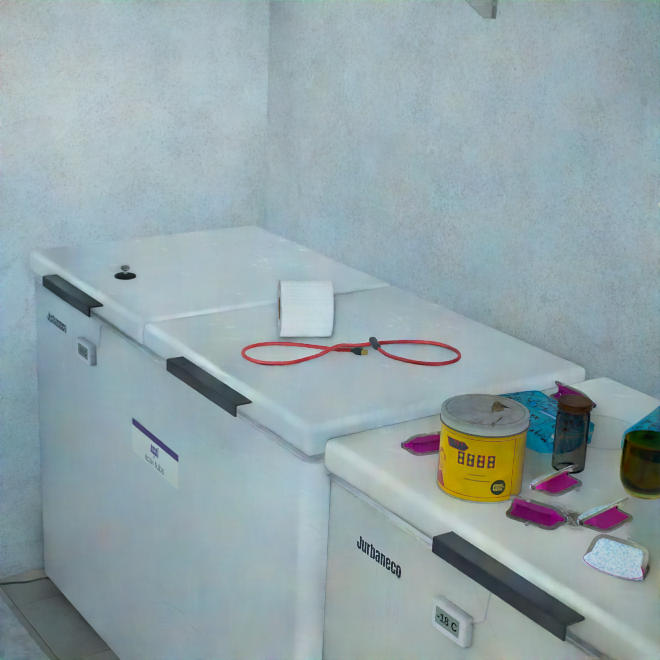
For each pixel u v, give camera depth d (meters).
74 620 3.152
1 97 2.961
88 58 3.054
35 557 3.372
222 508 2.343
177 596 2.572
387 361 2.350
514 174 2.595
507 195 2.622
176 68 3.192
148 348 2.507
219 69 3.261
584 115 2.406
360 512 1.946
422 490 1.828
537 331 2.605
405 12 2.819
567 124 2.448
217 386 2.235
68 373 2.907
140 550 2.700
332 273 2.908
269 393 2.169
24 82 2.982
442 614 1.774
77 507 2.984
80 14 3.011
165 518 2.566
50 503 3.140
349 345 2.401
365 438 2.001
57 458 3.051
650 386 2.364
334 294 2.751
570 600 1.563
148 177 3.236
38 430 3.268
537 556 1.652
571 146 2.447
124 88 3.129
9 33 2.928
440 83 2.752
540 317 2.591
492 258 2.691
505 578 1.625
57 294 2.784
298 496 2.100
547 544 1.685
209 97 3.268
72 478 2.984
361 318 2.594
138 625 2.770
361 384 2.230
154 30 3.129
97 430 2.808
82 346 2.766
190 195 3.320
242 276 2.853
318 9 3.104
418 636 1.862
